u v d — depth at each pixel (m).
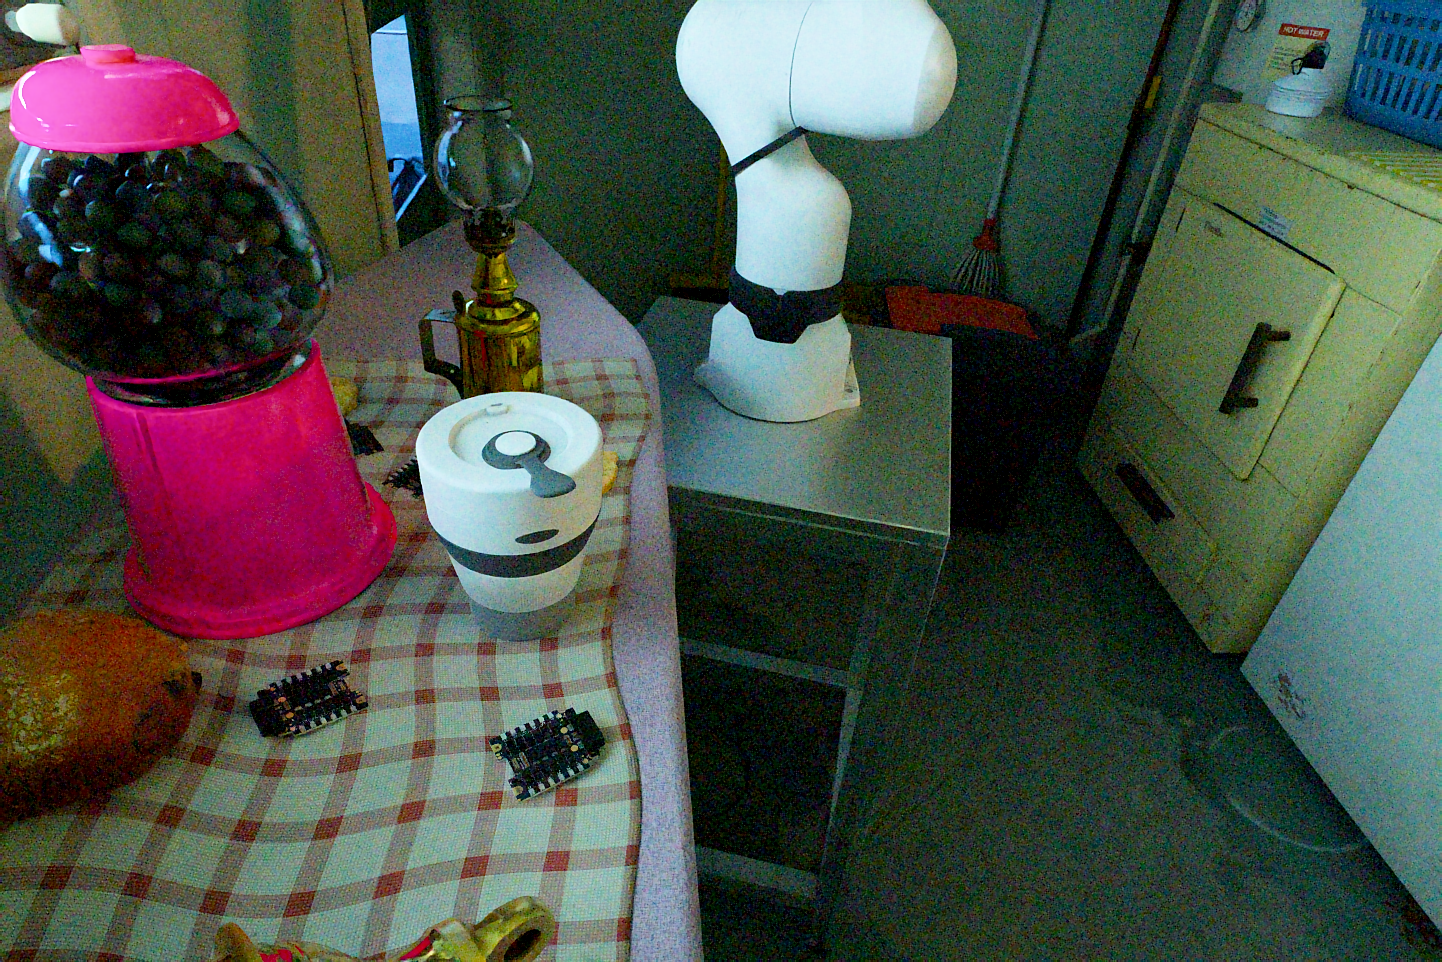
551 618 0.486
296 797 0.399
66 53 0.615
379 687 0.455
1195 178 1.786
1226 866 1.378
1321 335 1.455
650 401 0.714
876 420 0.938
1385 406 1.400
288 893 0.362
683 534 1.996
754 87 0.764
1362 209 1.377
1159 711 1.636
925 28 0.713
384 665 0.467
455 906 0.362
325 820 0.390
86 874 0.364
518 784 0.410
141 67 0.369
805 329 0.880
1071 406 2.597
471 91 2.178
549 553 0.437
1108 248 2.669
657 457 0.652
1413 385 1.318
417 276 0.900
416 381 0.718
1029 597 1.883
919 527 0.787
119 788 0.398
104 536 0.540
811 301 0.860
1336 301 1.409
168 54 0.747
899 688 0.901
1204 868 1.373
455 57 2.131
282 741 0.424
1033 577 1.939
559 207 2.490
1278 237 1.553
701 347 1.058
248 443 0.437
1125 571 1.973
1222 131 1.705
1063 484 2.251
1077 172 2.525
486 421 0.457
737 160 0.814
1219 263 1.666
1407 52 1.530
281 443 0.449
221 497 0.443
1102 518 2.137
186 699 0.415
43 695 0.370
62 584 0.503
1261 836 1.426
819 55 0.730
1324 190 1.453
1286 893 1.347
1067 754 1.543
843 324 0.916
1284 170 1.542
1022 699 1.643
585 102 2.331
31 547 0.580
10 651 0.378
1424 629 1.297
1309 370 1.480
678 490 0.822
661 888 0.374
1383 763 1.366
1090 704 1.642
